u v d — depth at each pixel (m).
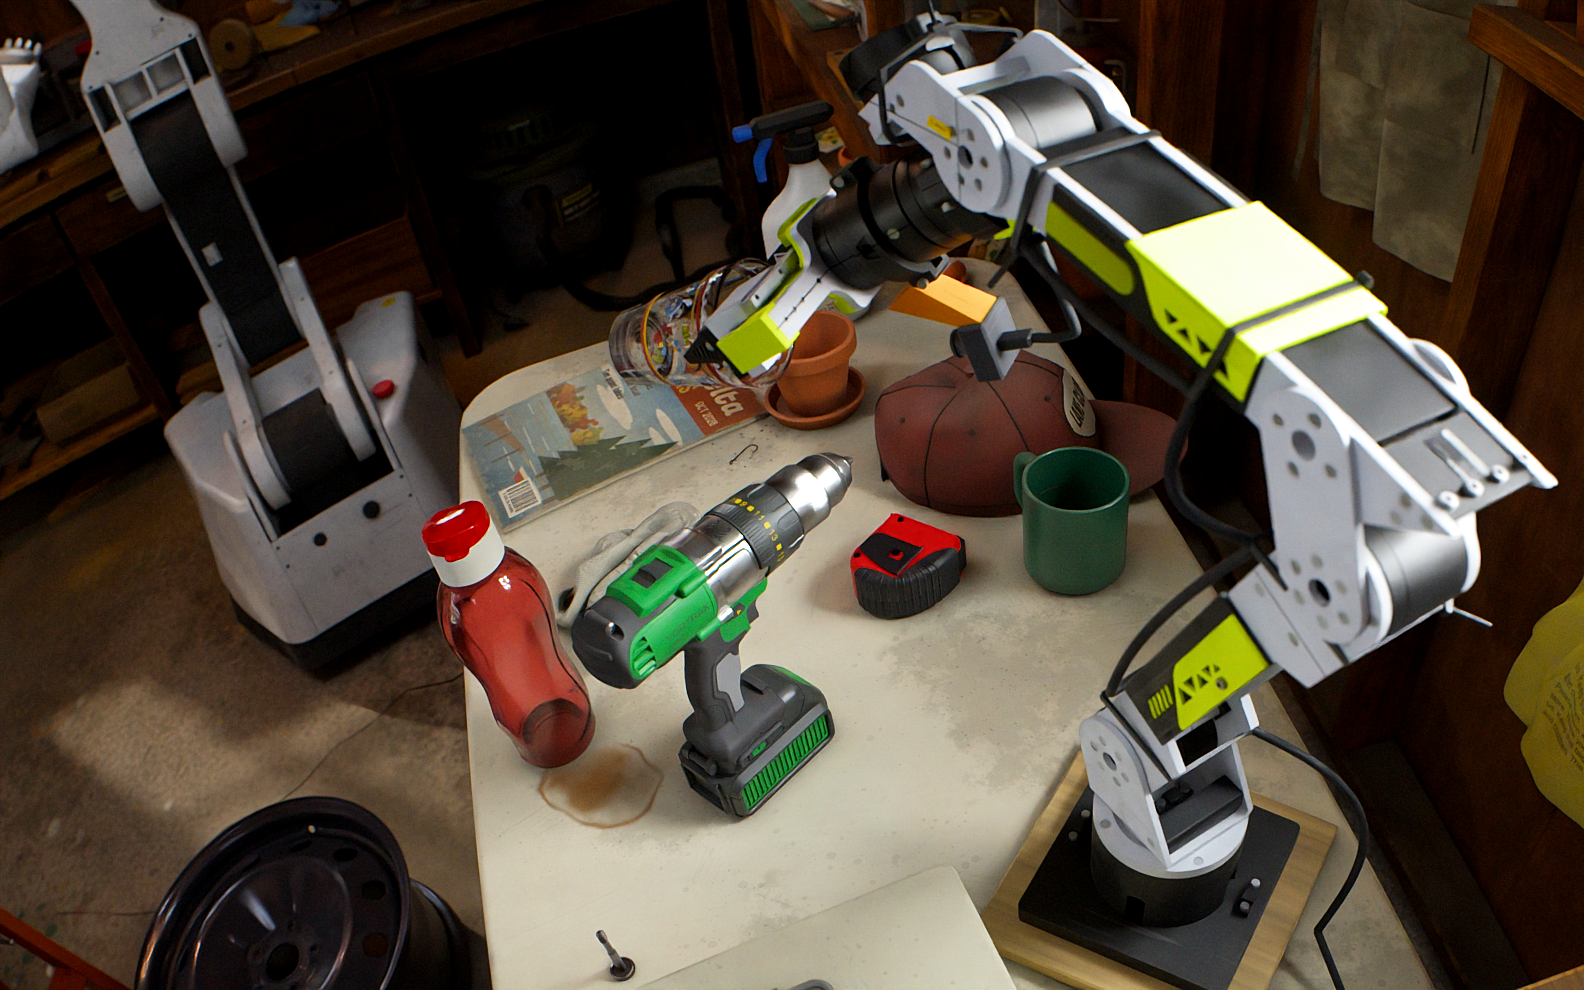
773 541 0.711
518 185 2.136
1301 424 0.402
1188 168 0.431
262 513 1.619
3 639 2.010
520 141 2.076
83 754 1.845
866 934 0.671
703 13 2.133
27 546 2.153
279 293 1.600
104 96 1.147
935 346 1.121
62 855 1.743
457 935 1.653
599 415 1.075
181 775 1.812
